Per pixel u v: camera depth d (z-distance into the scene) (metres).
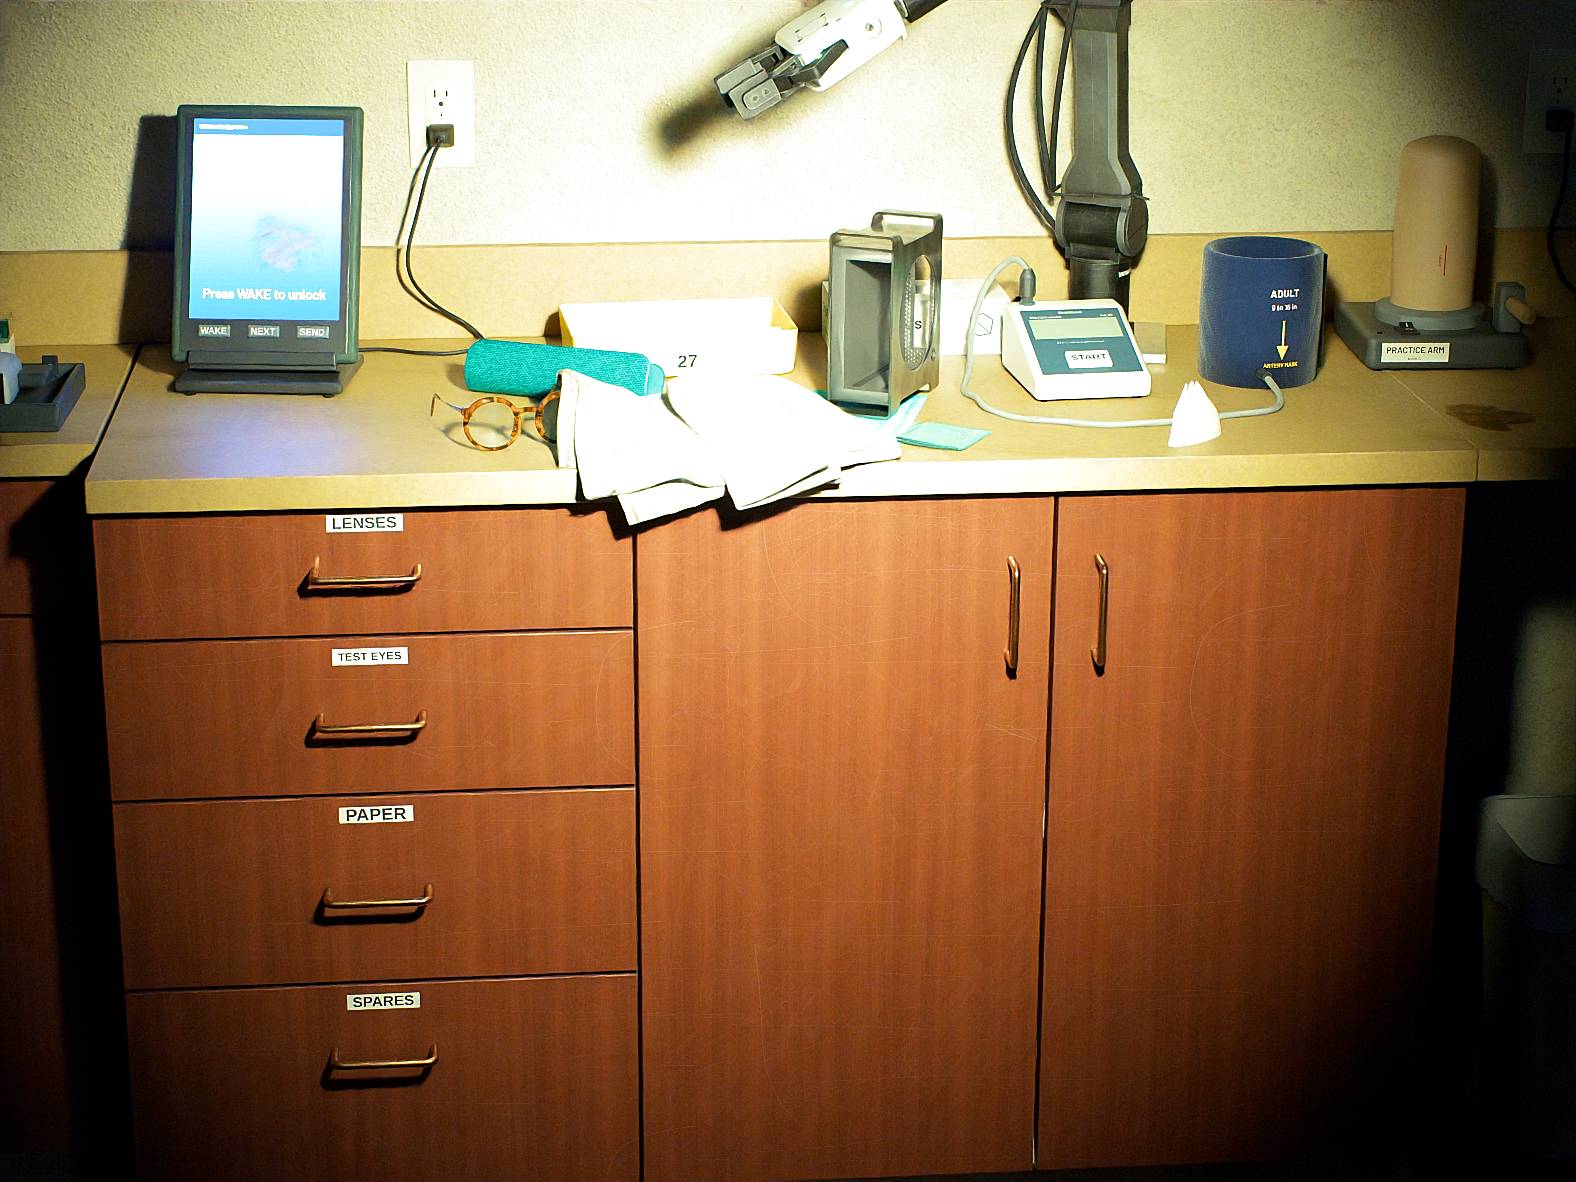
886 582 2.893
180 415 2.989
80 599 2.957
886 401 2.969
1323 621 2.949
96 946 3.070
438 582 2.850
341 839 2.920
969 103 3.297
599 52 3.241
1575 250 3.393
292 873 2.926
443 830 2.928
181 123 3.091
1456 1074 3.533
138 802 2.894
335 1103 3.006
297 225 3.082
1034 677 2.938
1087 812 2.987
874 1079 3.055
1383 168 3.363
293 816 2.908
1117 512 2.894
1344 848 3.026
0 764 3.001
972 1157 3.093
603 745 2.917
